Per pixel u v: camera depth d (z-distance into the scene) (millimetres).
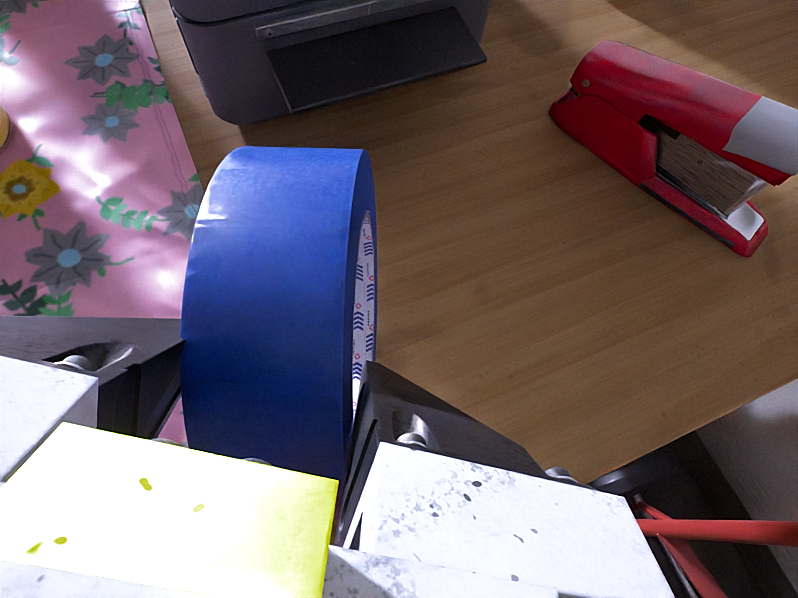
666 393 294
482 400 284
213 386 112
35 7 363
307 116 348
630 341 304
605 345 302
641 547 75
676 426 287
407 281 307
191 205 314
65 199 309
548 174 346
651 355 302
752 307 320
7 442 59
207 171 325
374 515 67
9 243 295
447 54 292
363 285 204
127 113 336
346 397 120
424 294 305
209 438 116
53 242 298
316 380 112
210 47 274
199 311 112
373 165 337
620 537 75
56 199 308
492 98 367
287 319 111
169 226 307
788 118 275
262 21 271
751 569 1083
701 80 298
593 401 289
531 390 288
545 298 311
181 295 292
